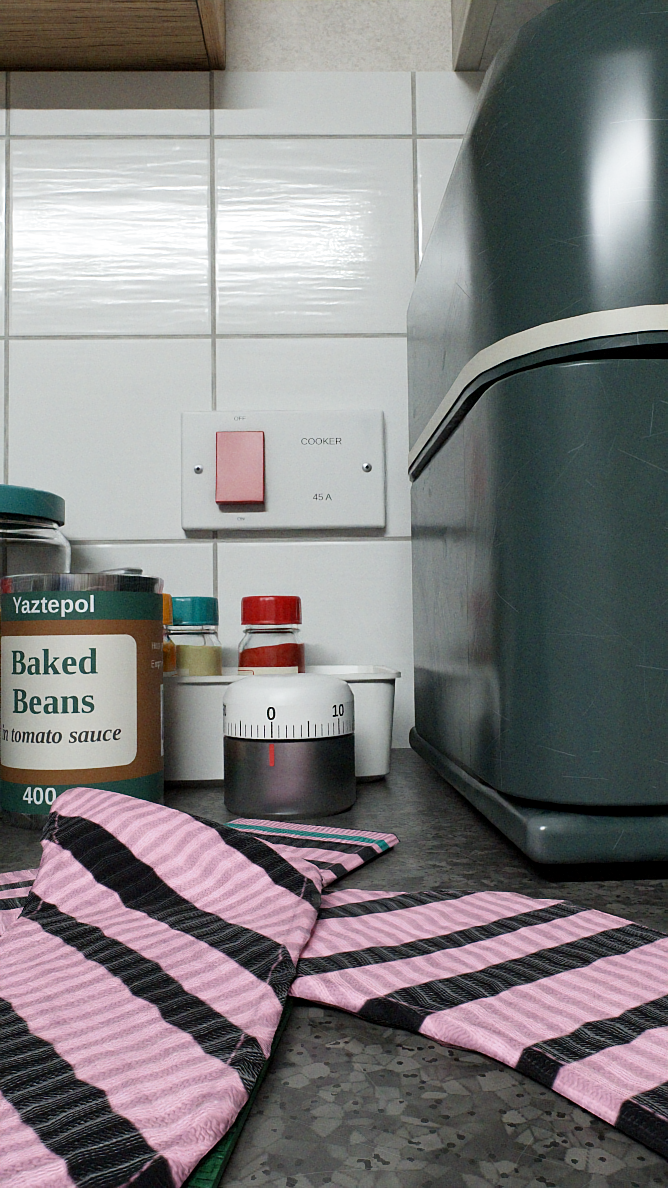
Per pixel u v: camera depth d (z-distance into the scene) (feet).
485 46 1.945
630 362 0.844
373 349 1.991
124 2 1.815
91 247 1.990
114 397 1.973
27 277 1.983
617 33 0.886
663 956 0.634
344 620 1.958
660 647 0.831
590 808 0.868
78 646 1.154
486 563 0.944
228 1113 0.423
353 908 0.746
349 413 1.946
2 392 1.968
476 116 1.029
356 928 0.688
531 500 0.868
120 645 1.181
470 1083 0.485
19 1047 0.488
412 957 0.636
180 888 0.713
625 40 0.879
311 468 1.938
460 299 1.069
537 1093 0.474
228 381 1.980
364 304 1.996
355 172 2.012
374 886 0.869
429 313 1.306
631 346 0.861
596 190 0.877
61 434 1.966
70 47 1.951
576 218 0.886
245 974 0.567
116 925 0.654
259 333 1.988
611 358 0.898
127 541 1.957
